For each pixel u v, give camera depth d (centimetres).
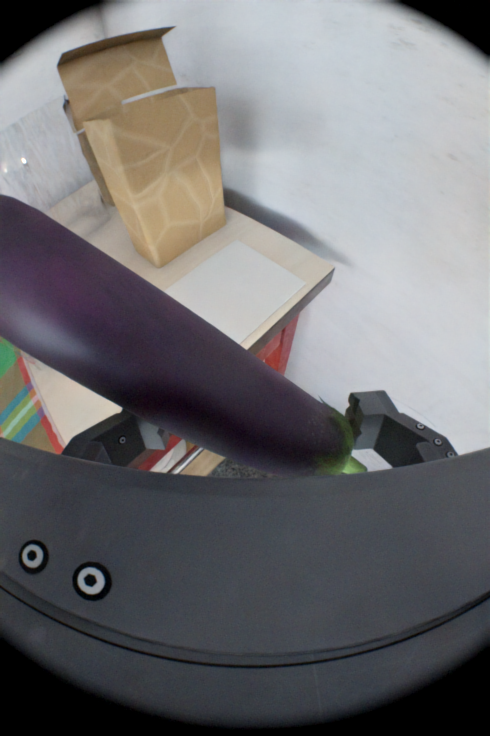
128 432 8.5
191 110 17.7
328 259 36.4
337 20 9.0
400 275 28.7
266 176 32.5
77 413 22.3
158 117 16.2
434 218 20.2
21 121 23.7
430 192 18.5
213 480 5.3
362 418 8.5
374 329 39.0
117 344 6.4
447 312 26.3
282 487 5.1
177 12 13.1
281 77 18.3
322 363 59.2
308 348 59.3
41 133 29.4
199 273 29.3
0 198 5.2
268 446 7.5
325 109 19.1
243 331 25.7
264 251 31.0
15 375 24.1
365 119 17.4
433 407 38.7
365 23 8.0
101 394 7.2
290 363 72.4
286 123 23.5
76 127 26.1
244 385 7.4
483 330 23.1
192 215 28.3
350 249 32.0
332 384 62.4
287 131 24.4
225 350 7.6
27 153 30.2
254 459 7.8
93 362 6.4
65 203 42.1
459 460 5.0
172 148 19.8
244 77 20.5
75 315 6.0
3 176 29.2
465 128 11.1
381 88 13.5
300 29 11.7
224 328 25.9
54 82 22.1
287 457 7.8
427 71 9.1
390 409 8.5
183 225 28.4
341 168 24.0
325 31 10.8
